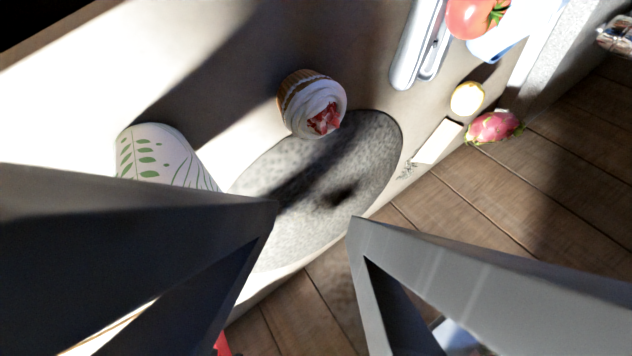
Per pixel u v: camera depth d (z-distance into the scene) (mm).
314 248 577
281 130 284
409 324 53
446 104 481
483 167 660
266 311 607
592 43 529
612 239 518
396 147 471
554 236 545
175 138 194
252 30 197
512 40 303
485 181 640
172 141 188
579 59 554
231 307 56
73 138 177
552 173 611
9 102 147
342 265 620
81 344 319
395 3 257
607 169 586
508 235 570
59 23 156
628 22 433
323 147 343
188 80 195
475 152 686
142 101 186
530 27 275
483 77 495
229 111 232
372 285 60
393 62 309
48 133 167
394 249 53
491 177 642
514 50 495
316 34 231
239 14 185
